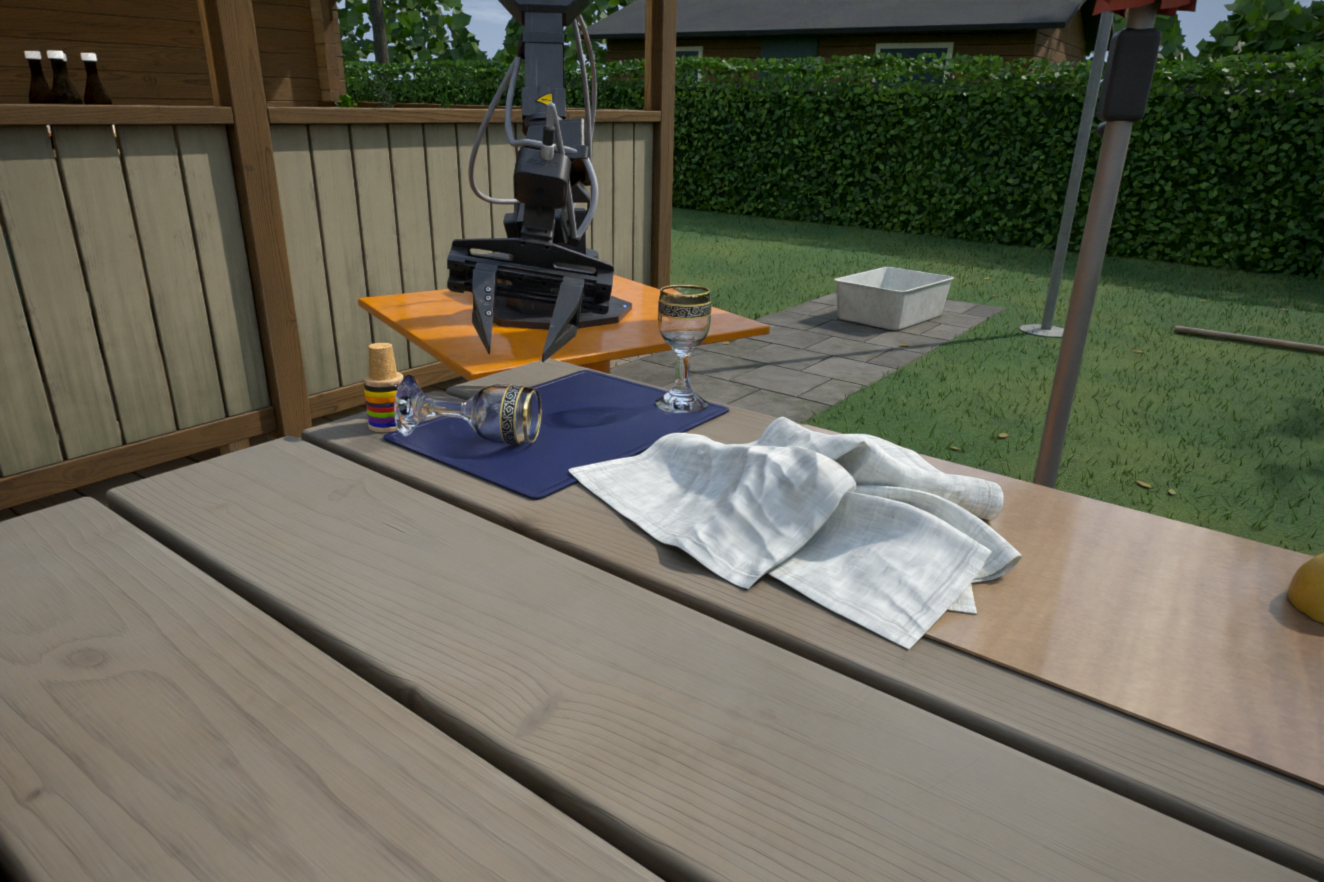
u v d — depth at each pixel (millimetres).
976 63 6570
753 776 349
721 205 8301
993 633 442
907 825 327
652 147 3389
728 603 469
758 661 421
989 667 420
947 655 429
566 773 348
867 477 551
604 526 550
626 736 369
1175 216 6087
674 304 713
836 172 7468
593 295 808
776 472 519
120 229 1950
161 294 2054
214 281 2147
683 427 714
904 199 7213
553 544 537
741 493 519
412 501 579
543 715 381
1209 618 460
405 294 1272
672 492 589
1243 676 413
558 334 729
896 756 361
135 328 2026
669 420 729
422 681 401
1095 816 333
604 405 761
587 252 1169
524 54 927
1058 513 576
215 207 2106
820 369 3451
